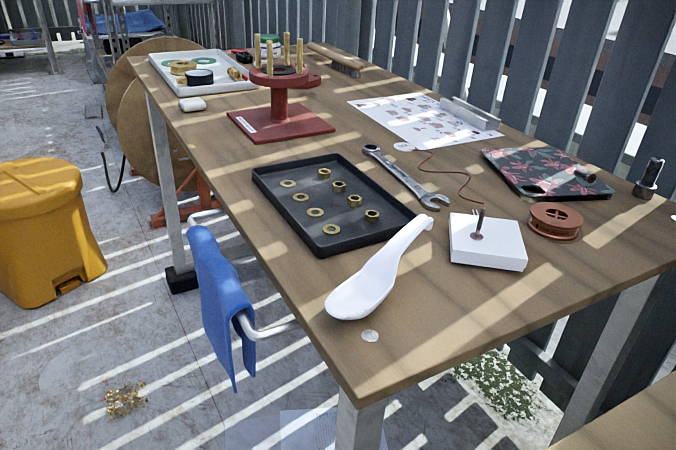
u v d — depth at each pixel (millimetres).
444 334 497
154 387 1389
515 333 512
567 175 803
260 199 717
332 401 1374
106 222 2106
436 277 577
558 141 1090
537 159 853
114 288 1743
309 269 580
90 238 1725
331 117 1027
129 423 1289
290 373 1452
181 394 1373
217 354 686
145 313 1642
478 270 592
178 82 1134
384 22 1564
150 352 1498
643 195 766
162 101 1066
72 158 2625
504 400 1401
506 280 578
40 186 1542
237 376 1434
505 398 1407
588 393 912
